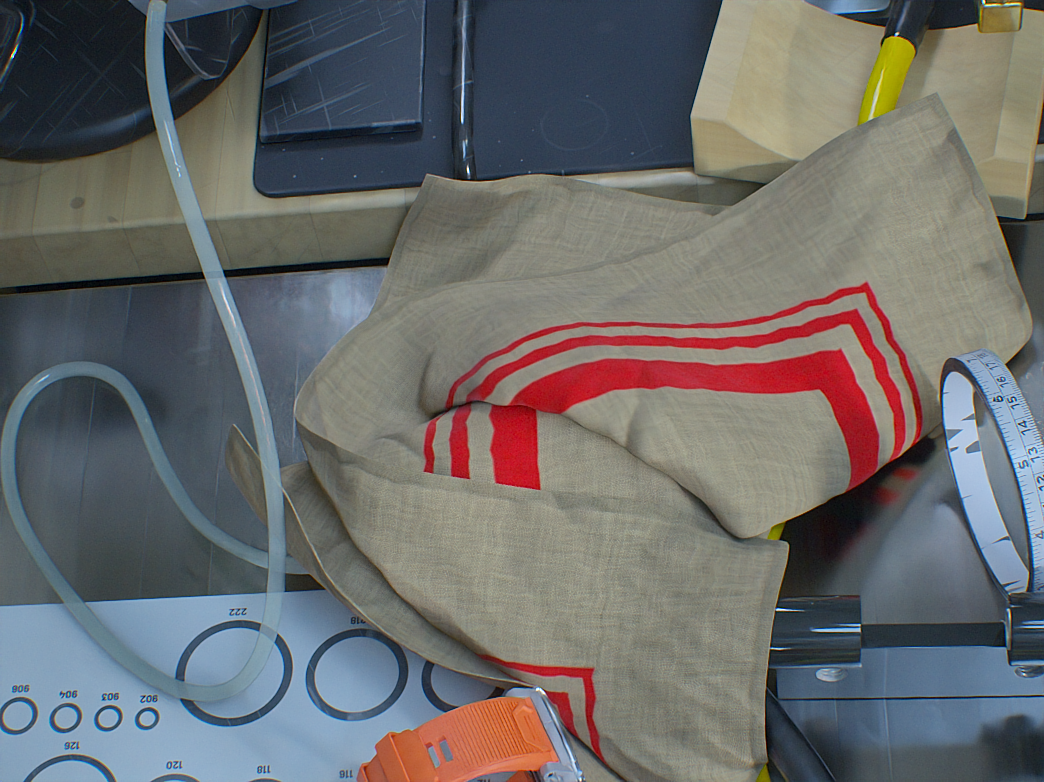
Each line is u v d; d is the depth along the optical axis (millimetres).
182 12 808
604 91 961
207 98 988
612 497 808
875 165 886
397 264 942
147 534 887
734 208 910
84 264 974
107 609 869
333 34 986
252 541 880
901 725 808
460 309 859
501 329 833
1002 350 879
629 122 950
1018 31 910
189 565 877
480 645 796
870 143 890
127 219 954
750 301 874
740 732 759
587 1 992
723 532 806
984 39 922
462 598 797
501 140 951
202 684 846
